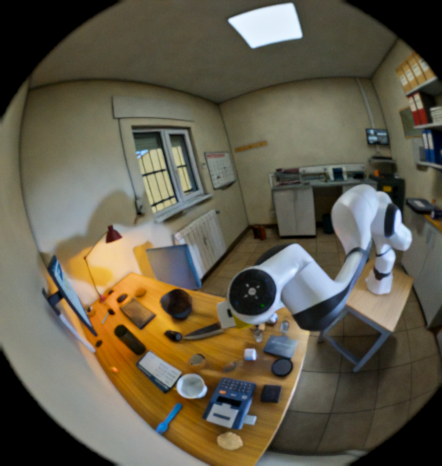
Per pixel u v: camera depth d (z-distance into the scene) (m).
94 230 0.994
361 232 0.274
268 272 0.226
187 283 1.154
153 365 0.443
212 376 0.403
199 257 1.985
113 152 1.084
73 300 0.387
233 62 1.230
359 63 0.787
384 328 0.420
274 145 2.585
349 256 0.287
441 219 0.499
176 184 1.916
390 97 0.867
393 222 0.300
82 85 0.533
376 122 1.482
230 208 2.915
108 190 1.096
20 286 0.140
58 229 0.700
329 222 2.406
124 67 0.710
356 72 1.056
